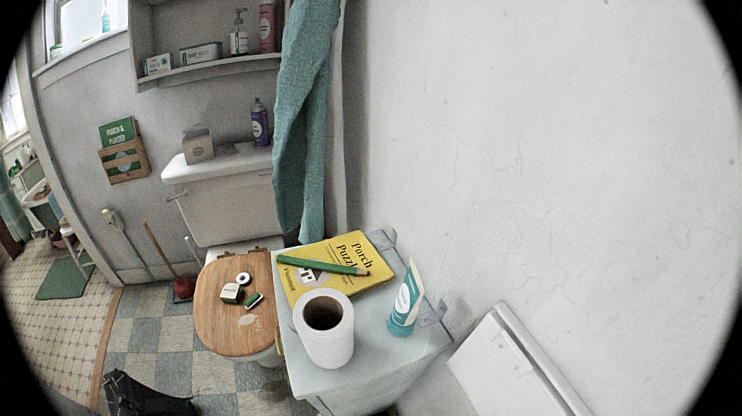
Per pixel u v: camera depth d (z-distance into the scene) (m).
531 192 0.165
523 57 0.143
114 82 0.535
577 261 0.129
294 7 0.370
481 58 0.183
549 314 0.151
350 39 0.494
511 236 0.190
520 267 0.182
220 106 0.816
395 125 0.368
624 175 0.092
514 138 0.172
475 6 0.168
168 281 1.094
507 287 0.198
